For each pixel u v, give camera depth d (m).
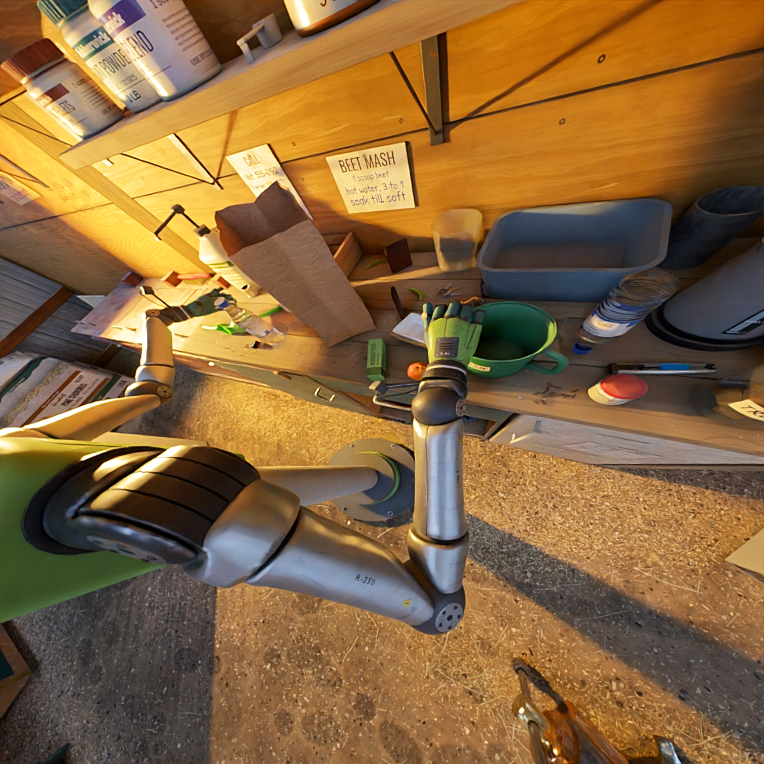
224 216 0.532
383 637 1.060
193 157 0.690
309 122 0.541
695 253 0.500
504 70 0.402
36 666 1.406
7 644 1.450
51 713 1.282
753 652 0.796
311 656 1.098
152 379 0.669
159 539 0.175
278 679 1.093
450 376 0.340
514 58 0.388
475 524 1.152
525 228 0.622
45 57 0.449
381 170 0.595
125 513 0.173
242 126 0.584
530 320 0.478
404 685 0.978
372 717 0.962
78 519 0.179
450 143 0.513
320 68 0.320
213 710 1.106
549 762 0.630
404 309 0.711
